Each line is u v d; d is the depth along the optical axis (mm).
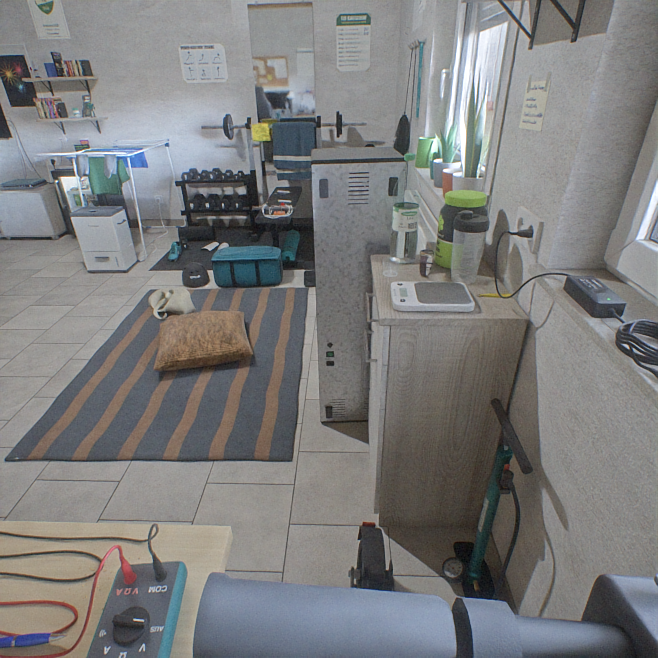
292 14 3712
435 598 211
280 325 2736
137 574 515
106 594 528
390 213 1477
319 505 1576
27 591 533
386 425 1263
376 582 1092
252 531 1491
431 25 2350
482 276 1293
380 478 1381
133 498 1622
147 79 4011
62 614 509
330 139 4204
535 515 1056
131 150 3643
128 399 2125
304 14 3708
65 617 506
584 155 873
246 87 4010
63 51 3926
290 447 1812
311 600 203
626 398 715
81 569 556
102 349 2524
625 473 717
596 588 231
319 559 1398
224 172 4403
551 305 975
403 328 1097
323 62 3884
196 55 3898
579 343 858
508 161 1235
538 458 1040
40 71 4015
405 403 1219
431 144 2220
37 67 3900
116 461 1785
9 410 2085
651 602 216
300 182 4421
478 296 1171
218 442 1847
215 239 4290
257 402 2082
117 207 3470
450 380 1172
